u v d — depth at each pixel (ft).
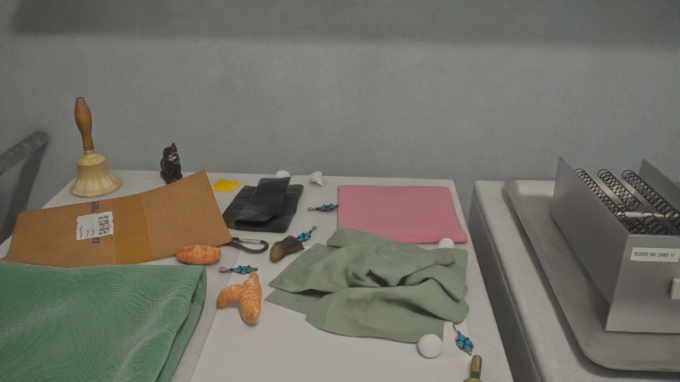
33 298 2.243
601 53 3.513
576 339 2.134
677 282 2.031
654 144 3.753
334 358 2.023
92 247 2.656
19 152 3.644
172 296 2.100
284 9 3.495
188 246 2.561
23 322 2.112
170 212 2.958
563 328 2.190
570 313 2.141
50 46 3.674
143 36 3.614
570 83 3.604
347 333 2.130
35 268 2.332
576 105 3.665
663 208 2.631
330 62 3.625
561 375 1.969
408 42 3.544
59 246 2.660
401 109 3.738
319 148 3.890
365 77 3.656
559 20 3.440
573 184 2.657
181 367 1.989
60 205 3.054
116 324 2.105
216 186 3.245
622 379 1.954
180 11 3.533
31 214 2.935
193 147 3.936
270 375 1.947
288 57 3.625
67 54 3.691
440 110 3.727
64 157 4.022
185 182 3.158
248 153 3.934
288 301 2.307
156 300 2.141
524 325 2.249
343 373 1.958
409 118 3.762
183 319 2.033
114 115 3.862
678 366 1.897
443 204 3.059
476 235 3.249
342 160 3.920
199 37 3.598
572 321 2.100
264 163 3.961
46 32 3.635
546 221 2.928
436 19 3.475
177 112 3.828
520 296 2.373
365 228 2.832
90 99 3.820
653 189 2.601
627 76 3.566
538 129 3.749
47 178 4.103
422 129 3.791
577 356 2.053
